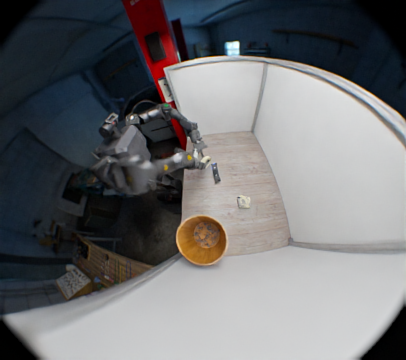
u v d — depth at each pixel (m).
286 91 0.390
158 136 2.130
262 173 0.813
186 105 0.848
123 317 0.068
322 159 0.287
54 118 0.998
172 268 0.387
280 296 0.118
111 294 0.104
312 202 0.365
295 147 0.474
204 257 0.440
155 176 0.326
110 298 0.095
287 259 0.310
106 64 1.726
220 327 0.077
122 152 0.415
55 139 1.187
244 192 0.768
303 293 0.089
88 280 0.410
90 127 2.362
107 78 2.151
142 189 0.301
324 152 0.269
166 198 1.363
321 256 0.190
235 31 1.343
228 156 0.968
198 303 0.156
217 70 0.546
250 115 0.911
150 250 1.315
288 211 0.585
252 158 0.907
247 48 1.704
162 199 1.362
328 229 0.235
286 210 0.610
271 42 1.034
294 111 0.396
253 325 0.065
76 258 0.548
